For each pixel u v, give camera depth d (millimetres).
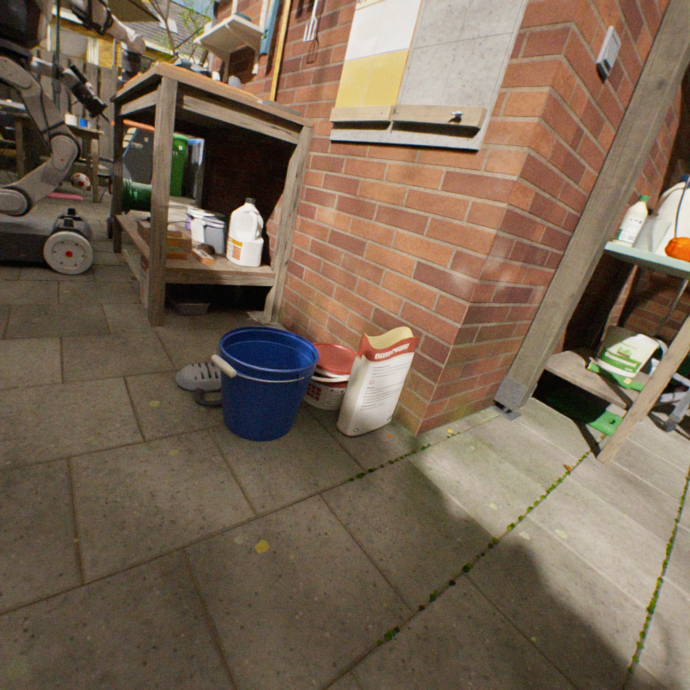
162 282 1253
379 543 684
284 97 1466
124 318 1316
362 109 1065
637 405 1067
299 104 1383
